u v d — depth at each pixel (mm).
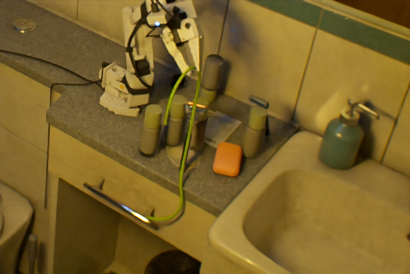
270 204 1610
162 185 1593
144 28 1652
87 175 1734
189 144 1585
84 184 1684
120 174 1665
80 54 1919
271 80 1738
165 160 1623
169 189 1585
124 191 1680
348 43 1585
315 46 1634
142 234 2216
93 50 1937
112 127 1698
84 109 1743
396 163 1634
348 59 1600
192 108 1597
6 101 1990
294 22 1641
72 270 2121
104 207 2128
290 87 1715
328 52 1622
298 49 1662
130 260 2300
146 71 1669
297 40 1655
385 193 1578
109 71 1740
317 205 1645
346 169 1629
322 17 1596
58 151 1762
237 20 1726
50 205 2063
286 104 1741
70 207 1955
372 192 1578
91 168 1716
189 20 1456
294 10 1629
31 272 2096
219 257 1468
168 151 1646
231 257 1431
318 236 1646
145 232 2204
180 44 1497
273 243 1612
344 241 1630
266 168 1615
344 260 1605
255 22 1700
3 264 2111
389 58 1545
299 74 1687
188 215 1589
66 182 1882
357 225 1610
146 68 1664
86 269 2198
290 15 1640
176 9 1459
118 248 2311
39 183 2052
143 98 1707
